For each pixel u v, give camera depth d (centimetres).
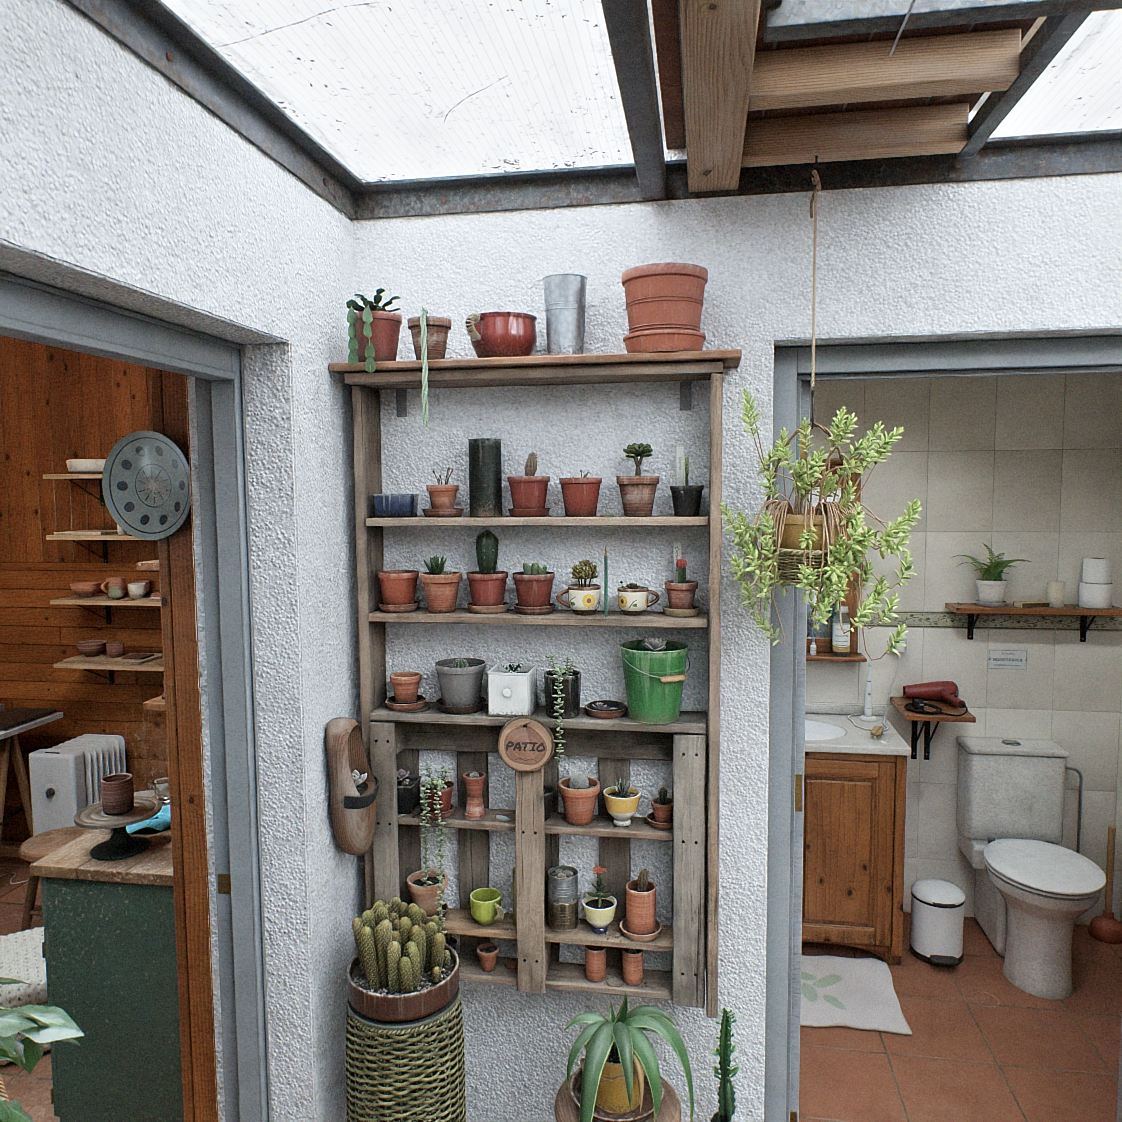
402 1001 165.4
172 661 179.4
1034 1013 295.7
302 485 167.8
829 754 322.0
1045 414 341.2
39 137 100.9
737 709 185.5
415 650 196.9
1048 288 168.8
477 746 192.4
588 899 189.7
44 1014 69.2
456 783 197.7
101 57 111.3
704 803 176.1
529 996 199.0
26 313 111.9
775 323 177.9
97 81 110.5
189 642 178.3
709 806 174.6
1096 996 305.2
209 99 134.0
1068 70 138.0
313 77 138.3
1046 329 169.5
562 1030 198.4
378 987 170.0
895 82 134.7
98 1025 235.5
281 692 168.9
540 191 182.7
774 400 188.5
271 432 164.8
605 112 152.1
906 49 134.0
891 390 350.1
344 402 187.6
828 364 186.0
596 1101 173.4
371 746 187.2
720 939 190.4
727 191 176.4
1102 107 151.7
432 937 175.2
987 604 338.9
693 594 178.1
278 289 157.9
